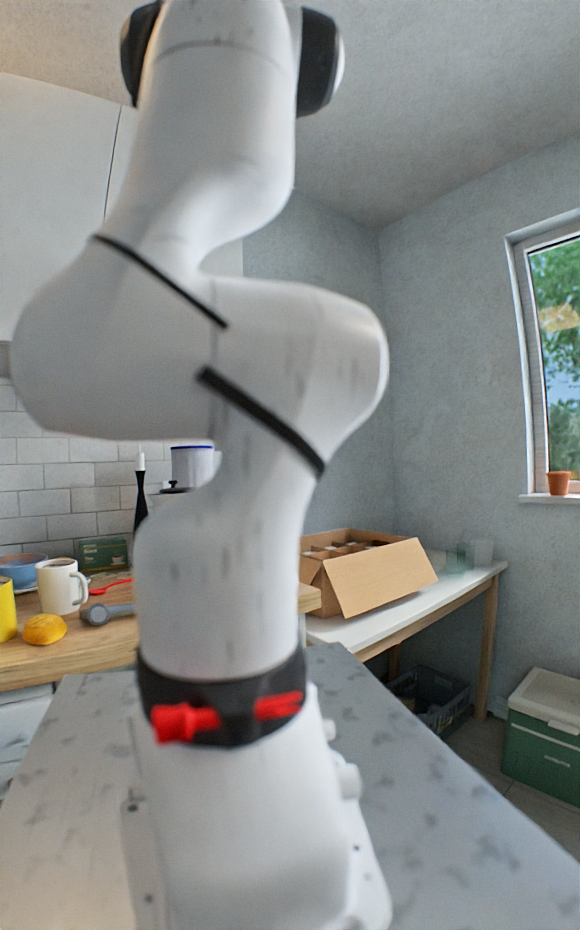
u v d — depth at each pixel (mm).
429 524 1757
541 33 673
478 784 233
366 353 225
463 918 132
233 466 211
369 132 1197
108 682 401
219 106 163
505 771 1070
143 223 171
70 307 174
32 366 175
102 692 379
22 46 671
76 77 835
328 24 222
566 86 838
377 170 1418
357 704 363
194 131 165
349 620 978
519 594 1392
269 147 184
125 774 257
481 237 1436
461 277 1541
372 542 1439
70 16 625
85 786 237
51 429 209
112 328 177
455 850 179
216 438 237
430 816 211
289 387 206
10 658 449
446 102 1015
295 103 277
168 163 169
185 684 191
